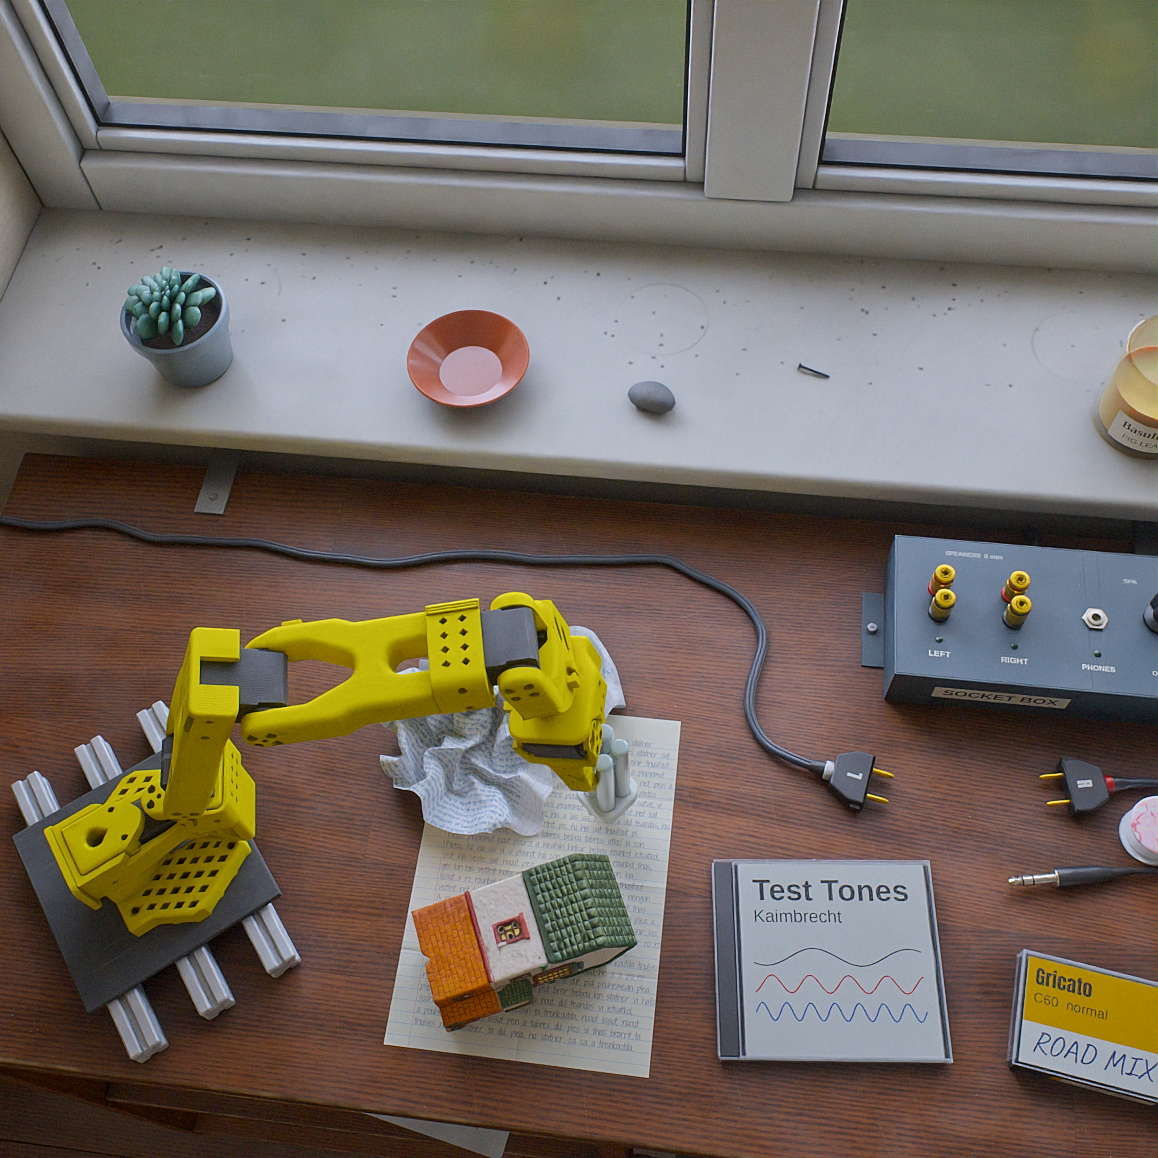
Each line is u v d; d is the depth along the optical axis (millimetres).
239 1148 1575
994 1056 786
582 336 999
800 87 889
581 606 951
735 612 942
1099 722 888
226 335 974
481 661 642
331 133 1020
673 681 918
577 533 982
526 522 989
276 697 656
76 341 1021
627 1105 782
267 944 822
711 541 973
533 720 713
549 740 706
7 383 1003
